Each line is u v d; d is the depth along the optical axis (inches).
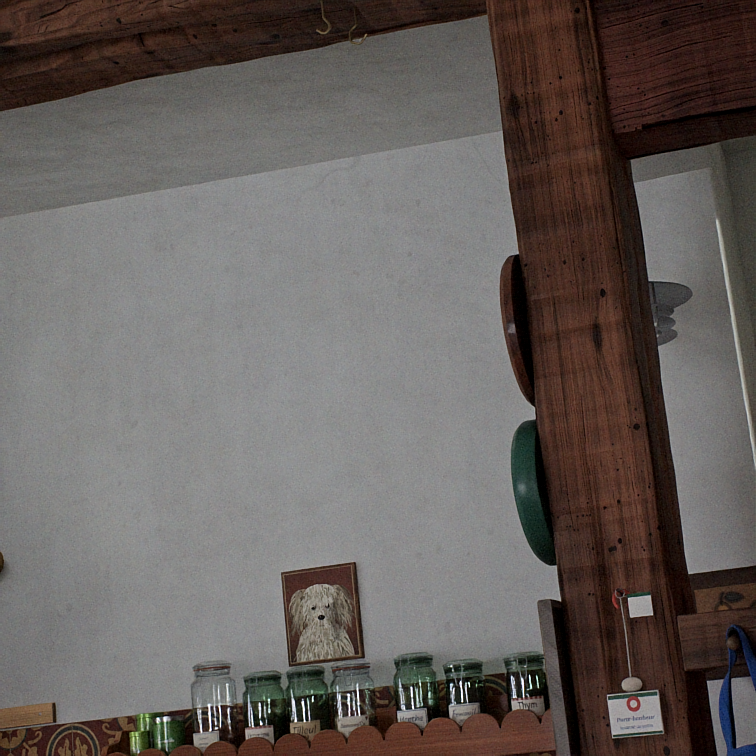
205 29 126.27
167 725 158.92
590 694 99.08
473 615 157.02
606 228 104.82
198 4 121.59
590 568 100.64
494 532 157.96
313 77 150.26
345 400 166.37
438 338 164.13
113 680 169.21
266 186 174.72
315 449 166.44
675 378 148.08
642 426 101.30
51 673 171.94
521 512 101.89
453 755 146.68
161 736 158.78
